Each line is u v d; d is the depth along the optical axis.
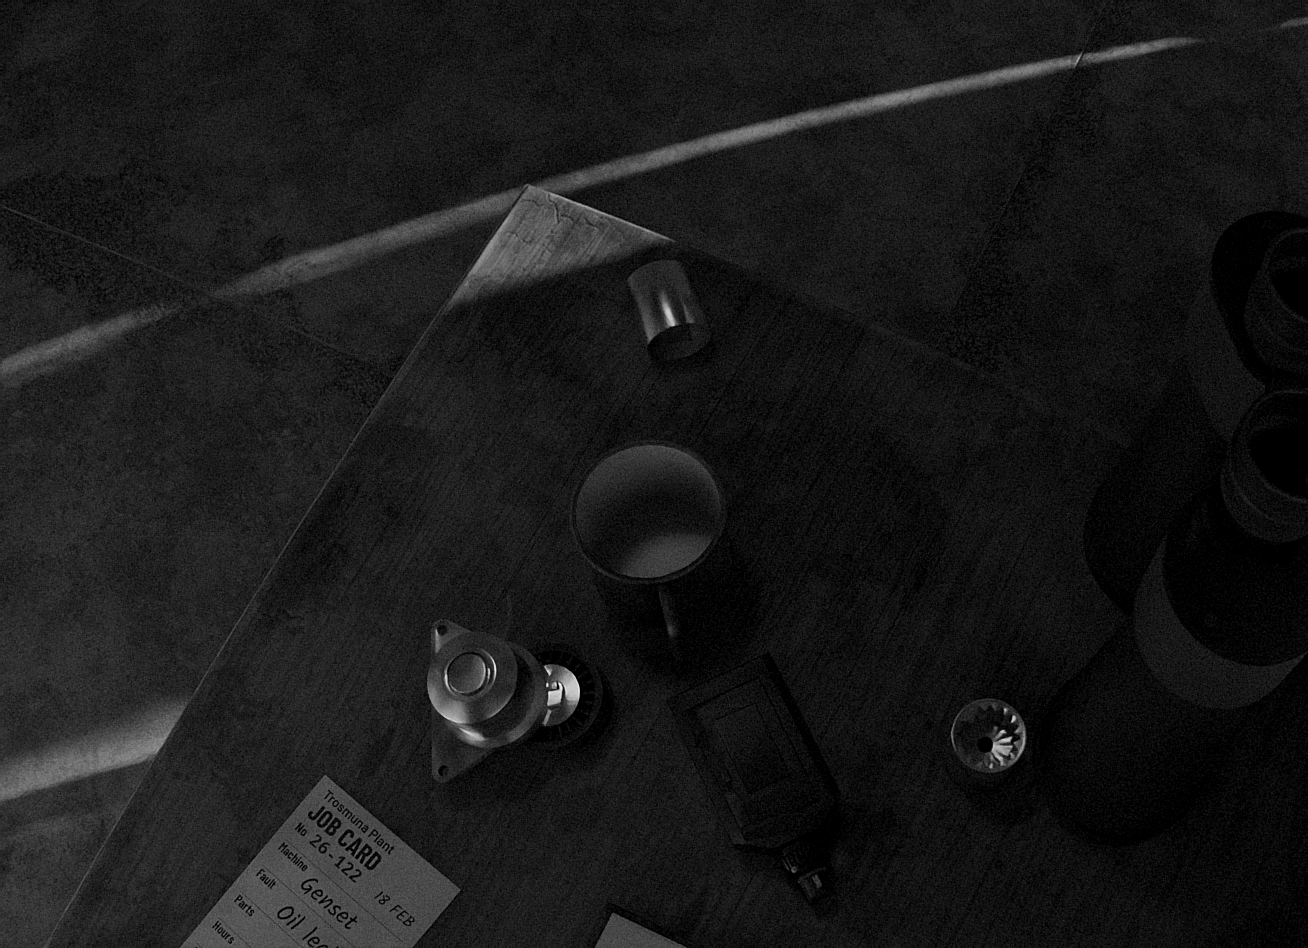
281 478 1.795
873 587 0.850
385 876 0.838
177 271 1.924
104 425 1.863
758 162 1.840
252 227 1.928
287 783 0.866
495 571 0.888
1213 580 0.528
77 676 1.754
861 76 1.863
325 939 0.831
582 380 0.920
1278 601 0.521
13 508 1.847
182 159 1.990
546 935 0.815
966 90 1.834
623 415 0.908
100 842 1.682
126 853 0.867
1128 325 1.693
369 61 1.994
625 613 0.849
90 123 2.046
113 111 2.046
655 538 0.876
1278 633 0.517
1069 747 0.729
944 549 0.850
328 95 1.985
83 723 1.733
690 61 1.910
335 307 1.863
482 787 0.847
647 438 0.813
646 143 1.875
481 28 1.983
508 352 0.934
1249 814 0.773
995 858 0.790
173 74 2.050
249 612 0.904
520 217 0.967
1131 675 0.621
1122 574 0.796
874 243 1.778
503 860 0.832
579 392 0.918
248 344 1.866
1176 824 0.779
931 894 0.789
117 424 1.860
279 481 1.794
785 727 0.801
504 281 0.952
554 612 0.874
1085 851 0.783
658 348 0.902
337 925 0.833
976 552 0.847
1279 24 1.806
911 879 0.794
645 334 0.891
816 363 0.900
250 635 0.899
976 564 0.844
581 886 0.821
